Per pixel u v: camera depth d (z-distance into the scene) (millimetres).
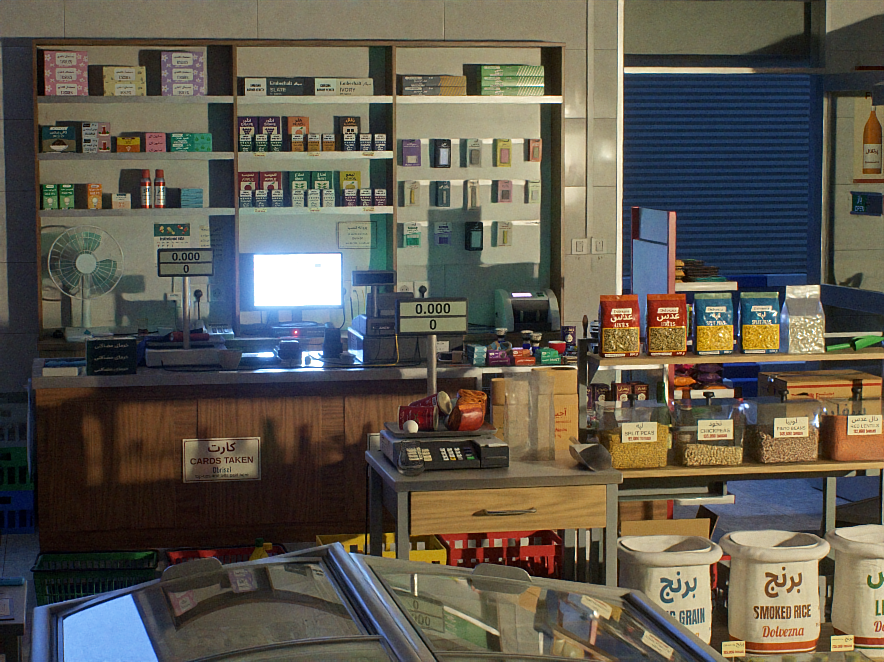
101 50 9456
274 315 9744
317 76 9658
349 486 7928
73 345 9226
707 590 5941
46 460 7702
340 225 9743
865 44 10175
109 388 7720
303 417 7867
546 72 9867
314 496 7906
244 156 9415
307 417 7870
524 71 9665
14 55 9395
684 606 5894
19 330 9523
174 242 9607
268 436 7848
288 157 9454
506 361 8038
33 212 9482
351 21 9676
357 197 9688
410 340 8091
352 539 6687
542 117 9885
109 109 9489
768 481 10503
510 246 9858
